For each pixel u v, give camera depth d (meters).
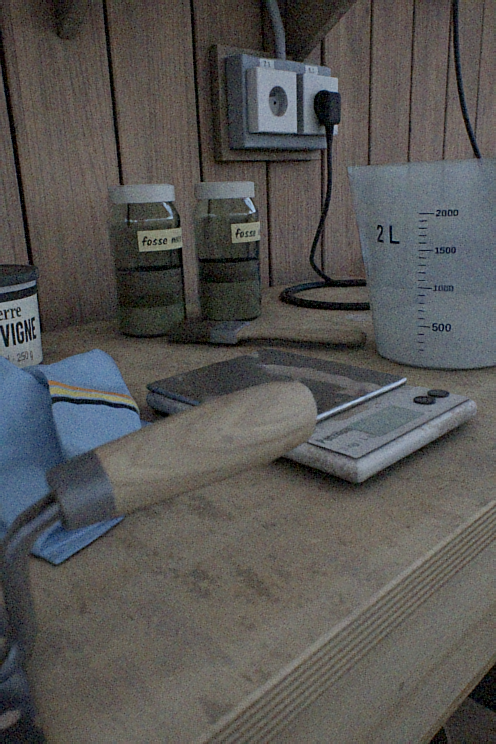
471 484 0.354
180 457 0.225
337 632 0.244
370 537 0.305
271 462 0.391
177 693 0.216
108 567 0.289
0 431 0.376
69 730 0.203
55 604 0.265
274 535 0.310
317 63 1.036
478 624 0.413
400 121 1.260
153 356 0.647
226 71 0.903
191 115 0.901
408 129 1.284
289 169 1.061
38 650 0.239
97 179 0.814
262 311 0.854
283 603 0.260
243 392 0.251
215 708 0.209
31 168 0.752
